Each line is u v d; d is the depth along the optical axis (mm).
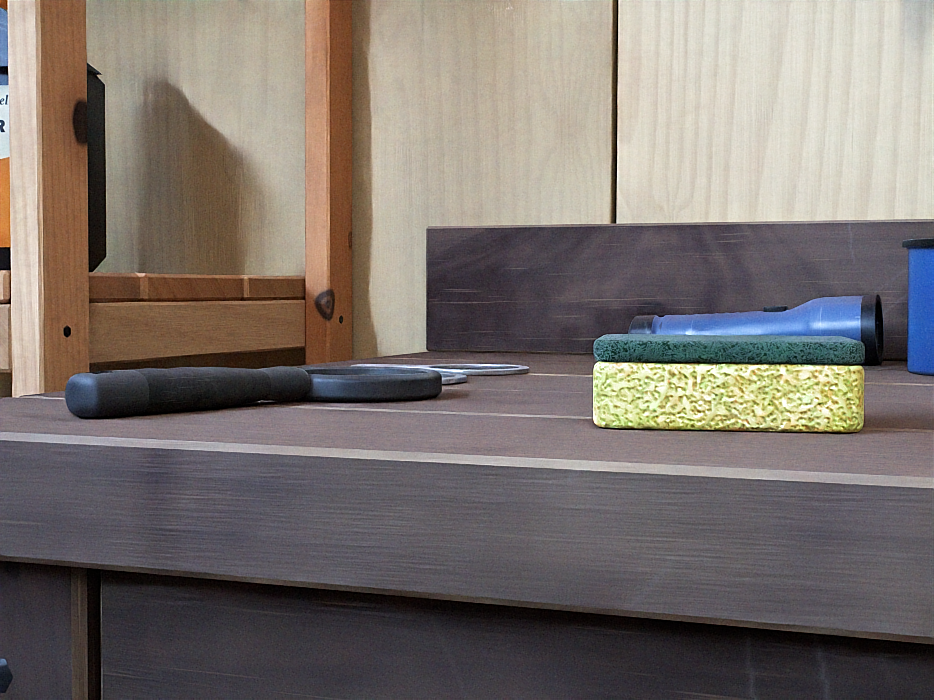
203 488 445
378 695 465
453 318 1085
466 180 1101
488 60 1091
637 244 1030
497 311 1072
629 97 1052
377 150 1128
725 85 1025
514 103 1085
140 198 1211
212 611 487
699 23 1030
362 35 1129
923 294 806
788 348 478
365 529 425
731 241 1005
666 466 392
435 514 416
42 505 468
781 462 398
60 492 465
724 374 482
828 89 999
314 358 1100
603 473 397
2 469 473
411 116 1116
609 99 1057
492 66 1090
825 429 478
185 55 1189
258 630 480
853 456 413
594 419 494
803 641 413
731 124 1025
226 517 442
